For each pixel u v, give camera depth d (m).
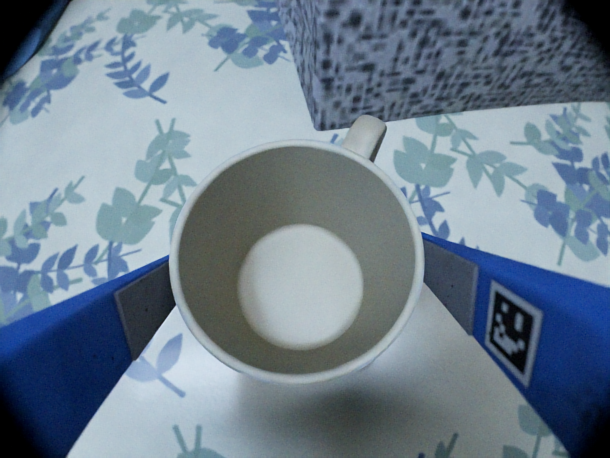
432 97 0.199
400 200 0.109
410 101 0.199
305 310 0.165
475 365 0.164
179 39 0.242
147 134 0.210
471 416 0.155
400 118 0.214
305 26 0.184
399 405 0.157
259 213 0.153
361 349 0.100
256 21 0.250
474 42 0.159
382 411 0.156
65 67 0.234
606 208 0.198
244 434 0.151
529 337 0.054
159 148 0.206
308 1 0.165
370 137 0.122
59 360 0.052
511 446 0.149
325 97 0.184
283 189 0.143
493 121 0.219
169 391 0.157
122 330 0.074
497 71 0.183
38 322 0.052
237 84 0.225
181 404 0.155
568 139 0.216
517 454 0.148
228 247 0.147
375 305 0.135
